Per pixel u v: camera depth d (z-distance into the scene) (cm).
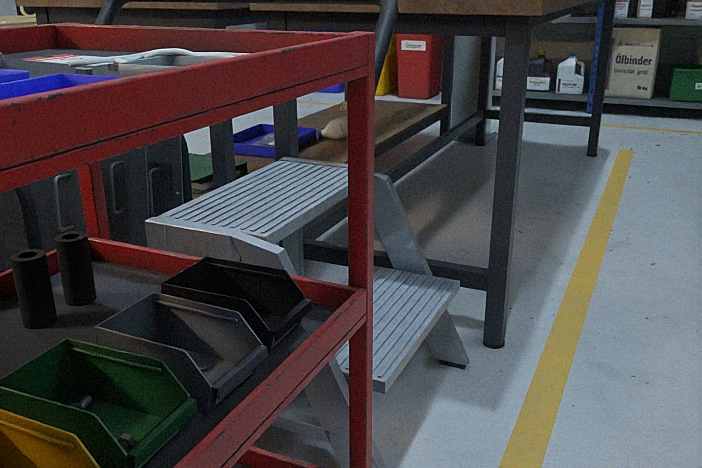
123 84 47.6
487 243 257.6
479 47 395.7
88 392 77.0
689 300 212.0
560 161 369.3
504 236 173.9
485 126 400.7
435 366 177.1
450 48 392.3
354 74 82.1
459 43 399.7
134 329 83.9
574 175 343.6
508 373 173.8
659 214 287.5
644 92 478.8
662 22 456.6
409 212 291.5
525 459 142.9
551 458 143.3
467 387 168.0
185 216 137.0
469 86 405.5
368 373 102.0
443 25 163.5
